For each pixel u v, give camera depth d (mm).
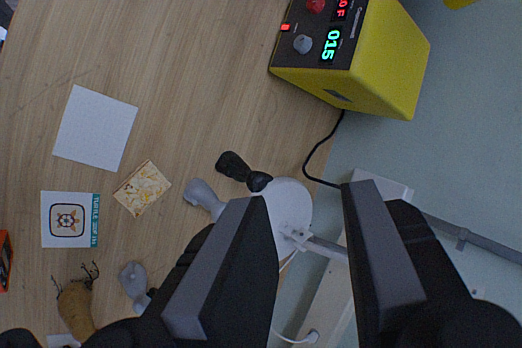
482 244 383
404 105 458
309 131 625
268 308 55
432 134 507
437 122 503
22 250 346
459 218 441
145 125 422
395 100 437
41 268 369
